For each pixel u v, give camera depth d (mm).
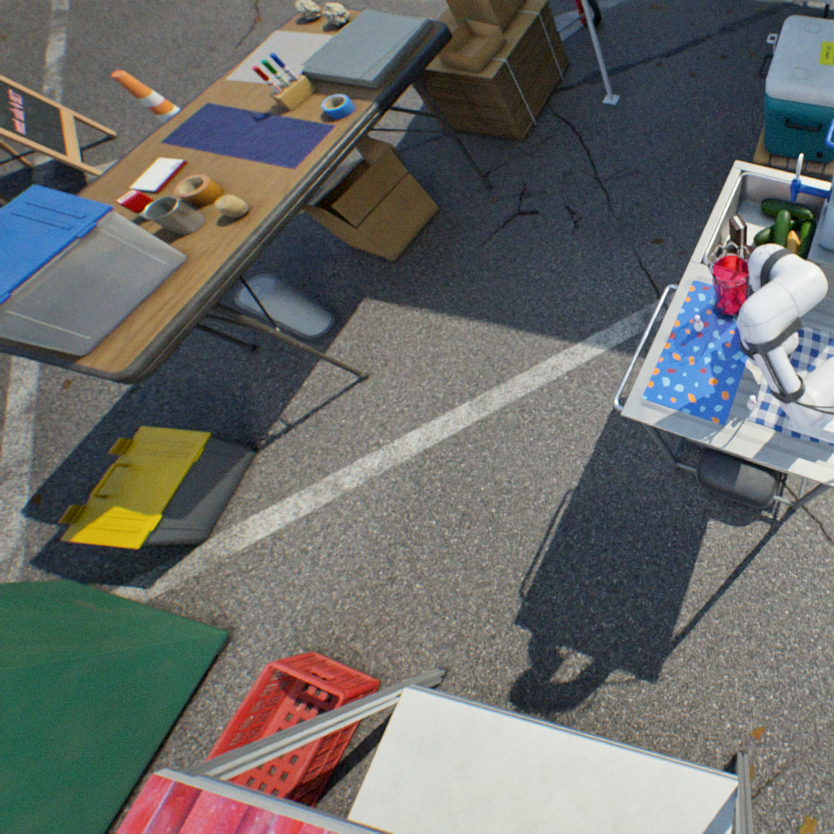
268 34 3192
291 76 1688
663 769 1230
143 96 2332
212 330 1890
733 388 1072
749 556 1676
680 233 2380
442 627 1570
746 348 922
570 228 2393
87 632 1297
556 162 2618
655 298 2194
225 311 1438
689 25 3264
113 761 1291
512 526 1721
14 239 1143
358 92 1758
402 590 1621
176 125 1667
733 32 3226
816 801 1370
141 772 1363
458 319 2136
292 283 2225
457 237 2362
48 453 1840
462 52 2426
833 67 1805
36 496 1762
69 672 1165
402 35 1876
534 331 2108
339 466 1821
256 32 3203
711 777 1223
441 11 3335
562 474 1810
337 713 1101
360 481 1794
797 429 1022
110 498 1553
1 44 3125
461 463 1828
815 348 1123
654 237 2367
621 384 1149
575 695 1485
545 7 2672
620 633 1564
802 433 1023
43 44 3127
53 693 1144
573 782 1218
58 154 2284
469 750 1247
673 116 2807
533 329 2112
